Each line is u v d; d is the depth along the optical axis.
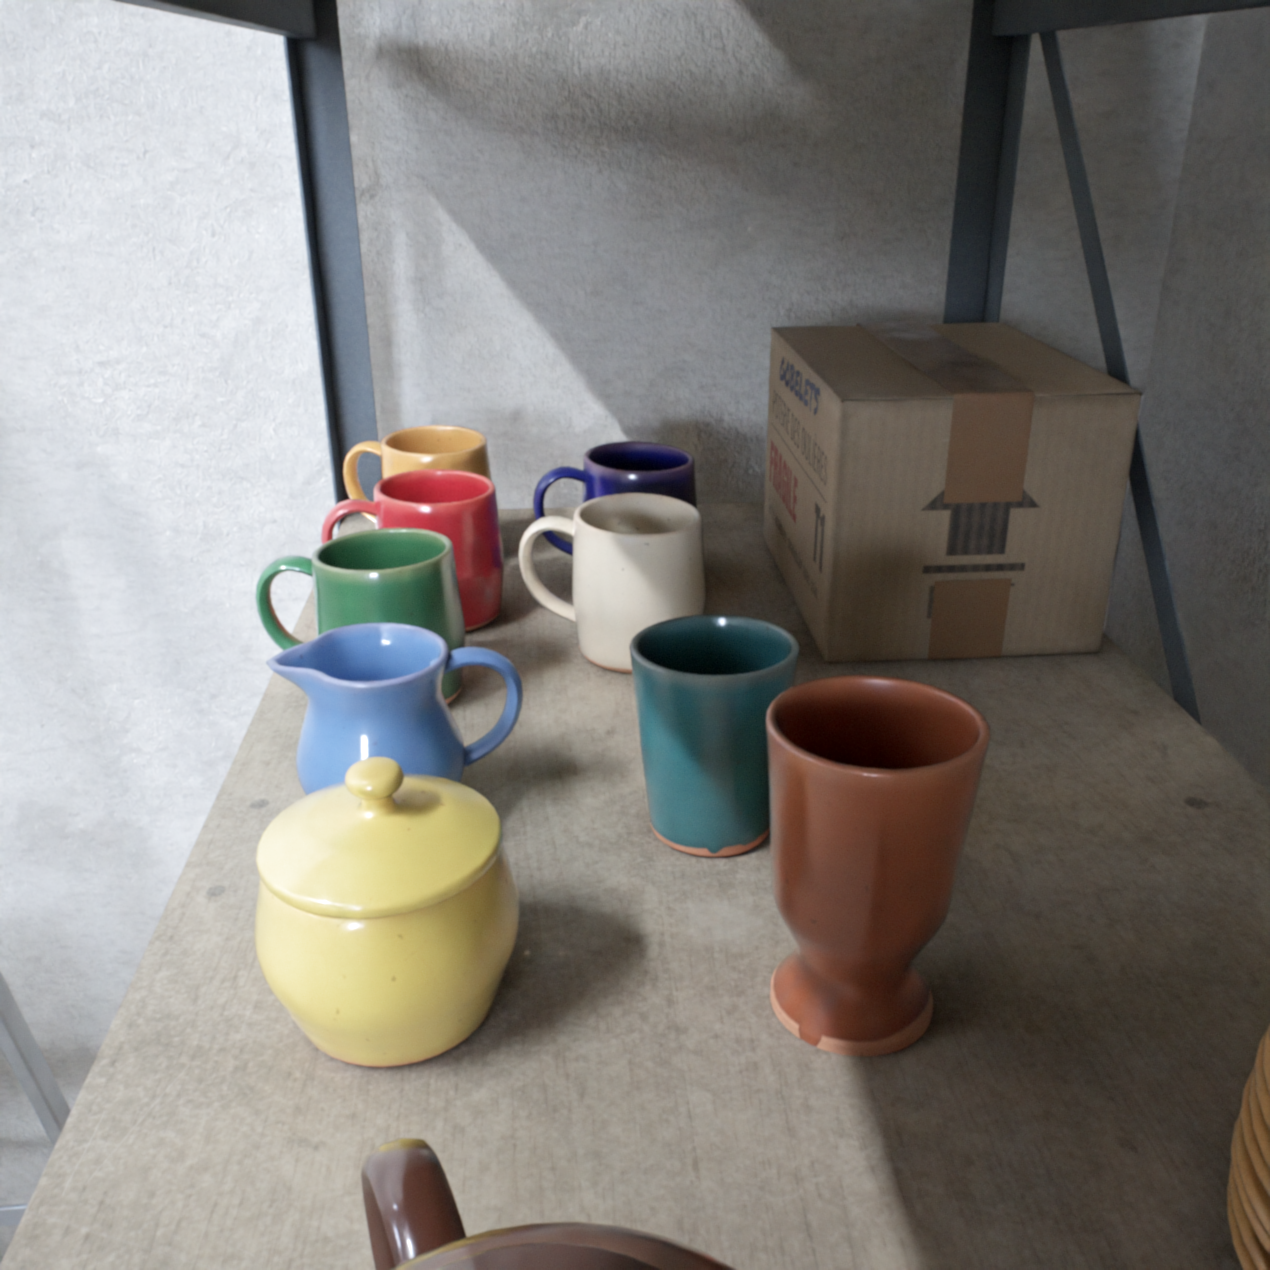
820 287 1.073
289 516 1.124
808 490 0.807
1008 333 0.890
